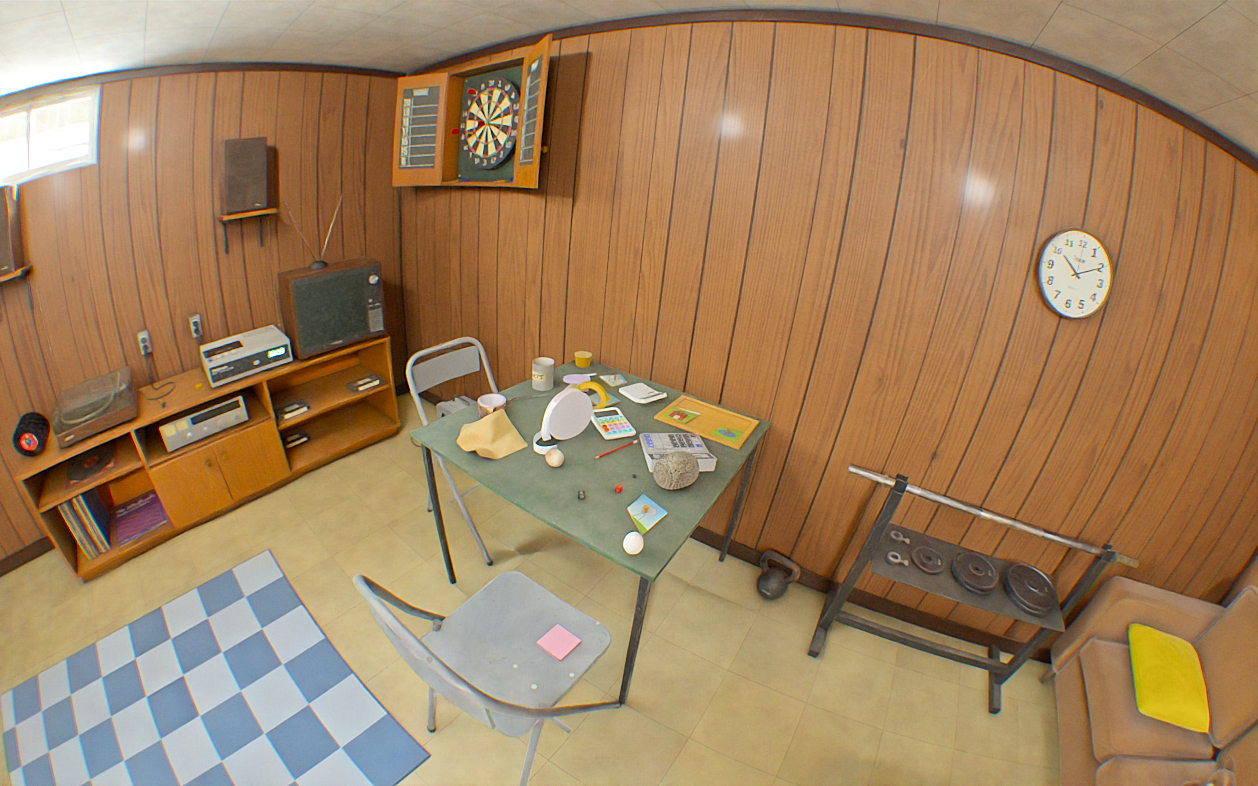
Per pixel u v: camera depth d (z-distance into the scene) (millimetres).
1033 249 942
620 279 1744
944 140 995
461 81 1835
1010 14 621
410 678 1118
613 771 948
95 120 734
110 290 1051
